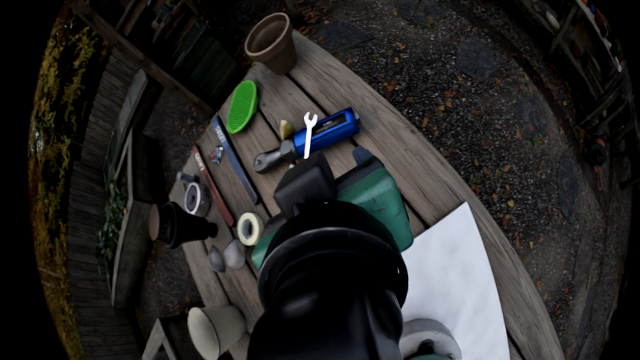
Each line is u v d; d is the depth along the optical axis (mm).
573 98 742
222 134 430
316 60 416
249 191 374
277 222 106
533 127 893
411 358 196
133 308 1636
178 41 1248
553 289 606
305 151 327
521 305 200
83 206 1309
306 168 85
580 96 694
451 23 1240
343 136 329
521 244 804
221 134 431
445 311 243
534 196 829
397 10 1384
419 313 254
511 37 1064
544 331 154
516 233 829
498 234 250
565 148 758
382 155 333
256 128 418
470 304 232
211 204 411
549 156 819
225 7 2146
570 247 605
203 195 391
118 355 754
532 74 950
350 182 97
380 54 1319
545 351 133
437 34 1250
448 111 1118
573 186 674
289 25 335
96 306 827
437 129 1115
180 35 1229
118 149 2030
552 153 811
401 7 1381
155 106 2317
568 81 780
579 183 646
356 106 365
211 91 1463
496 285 231
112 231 1174
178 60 1088
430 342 201
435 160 308
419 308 256
